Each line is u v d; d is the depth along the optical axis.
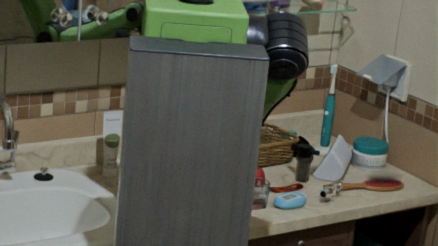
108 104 2.834
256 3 2.866
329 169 2.892
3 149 2.441
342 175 2.890
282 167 2.969
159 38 1.903
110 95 2.829
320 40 3.173
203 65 1.843
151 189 1.906
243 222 1.940
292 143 2.875
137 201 1.911
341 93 3.230
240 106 1.871
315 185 2.863
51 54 2.695
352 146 3.194
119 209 1.914
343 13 3.190
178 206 1.920
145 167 1.893
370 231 3.117
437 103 2.916
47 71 2.704
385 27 3.050
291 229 2.634
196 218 1.930
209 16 1.935
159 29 1.935
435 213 2.961
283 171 2.940
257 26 2.024
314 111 3.241
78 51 2.735
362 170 3.008
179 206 1.921
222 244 1.950
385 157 3.014
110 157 2.763
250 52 1.872
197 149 1.890
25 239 2.609
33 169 2.747
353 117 3.197
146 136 1.875
